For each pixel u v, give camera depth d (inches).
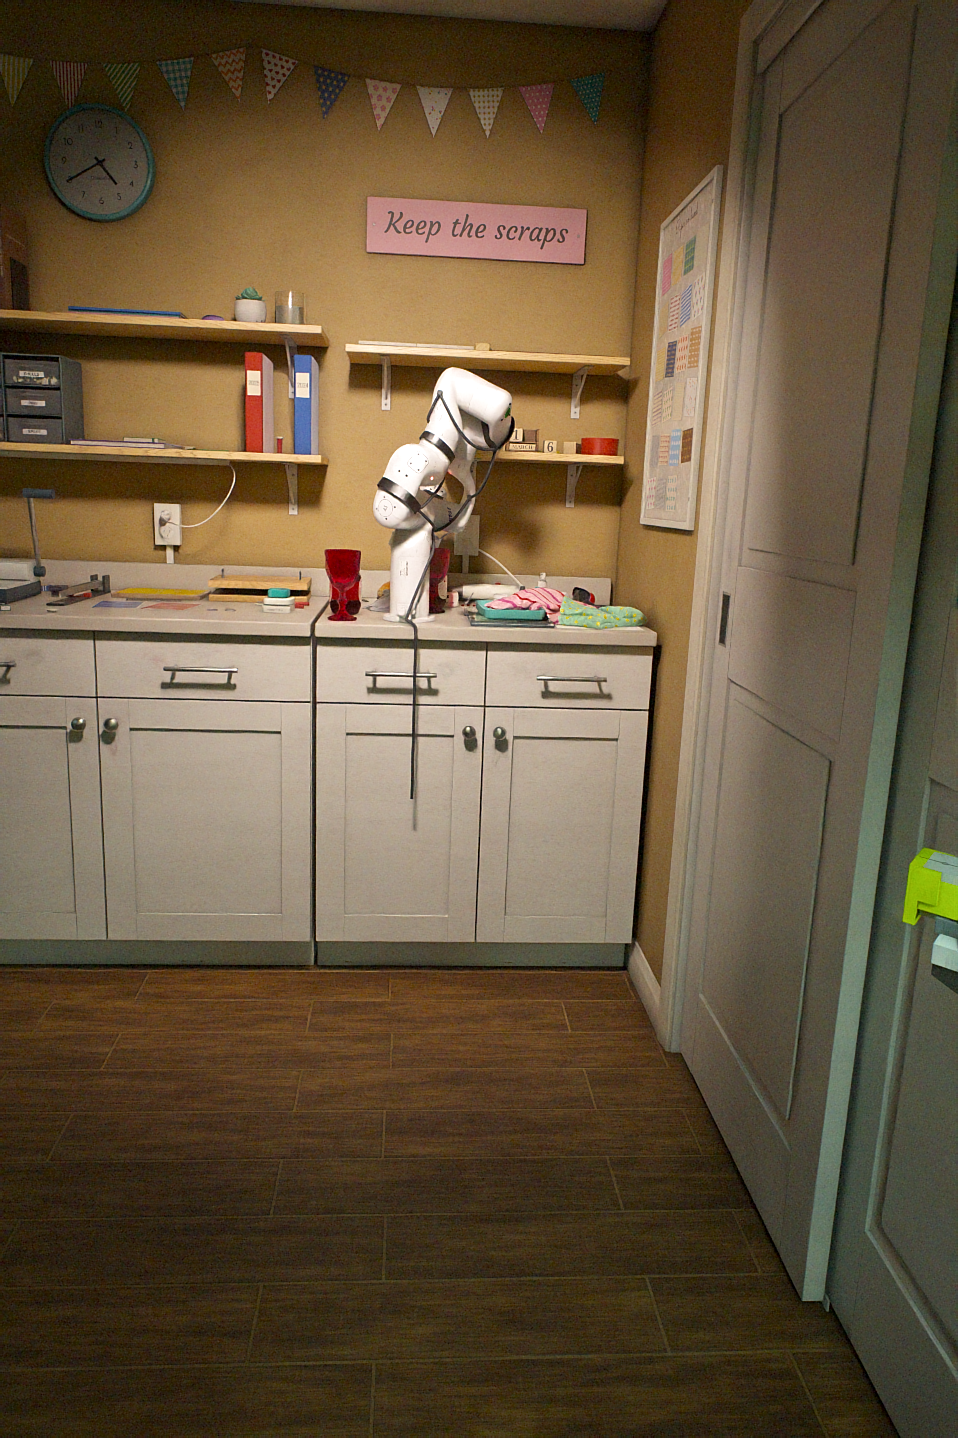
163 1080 83.61
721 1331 60.43
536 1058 89.06
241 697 95.31
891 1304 54.65
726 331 78.03
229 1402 54.49
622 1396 55.79
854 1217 59.26
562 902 102.34
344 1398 55.00
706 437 81.73
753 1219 70.02
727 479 80.13
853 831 56.59
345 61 105.93
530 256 110.63
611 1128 79.55
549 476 116.53
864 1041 58.48
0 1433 52.22
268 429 108.75
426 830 99.71
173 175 107.16
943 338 50.39
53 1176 71.60
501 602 101.03
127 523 114.49
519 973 104.81
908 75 52.59
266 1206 69.44
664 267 97.95
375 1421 53.71
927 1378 50.82
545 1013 96.89
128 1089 82.19
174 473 113.67
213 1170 72.88
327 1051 88.88
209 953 103.75
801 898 63.94
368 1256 65.27
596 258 111.79
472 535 116.12
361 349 102.91
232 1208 69.12
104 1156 73.93
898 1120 54.48
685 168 92.49
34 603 99.66
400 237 109.33
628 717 98.29
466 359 105.55
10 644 92.82
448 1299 62.03
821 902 60.69
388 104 106.97
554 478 116.62
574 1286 63.44
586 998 100.11
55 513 113.73
